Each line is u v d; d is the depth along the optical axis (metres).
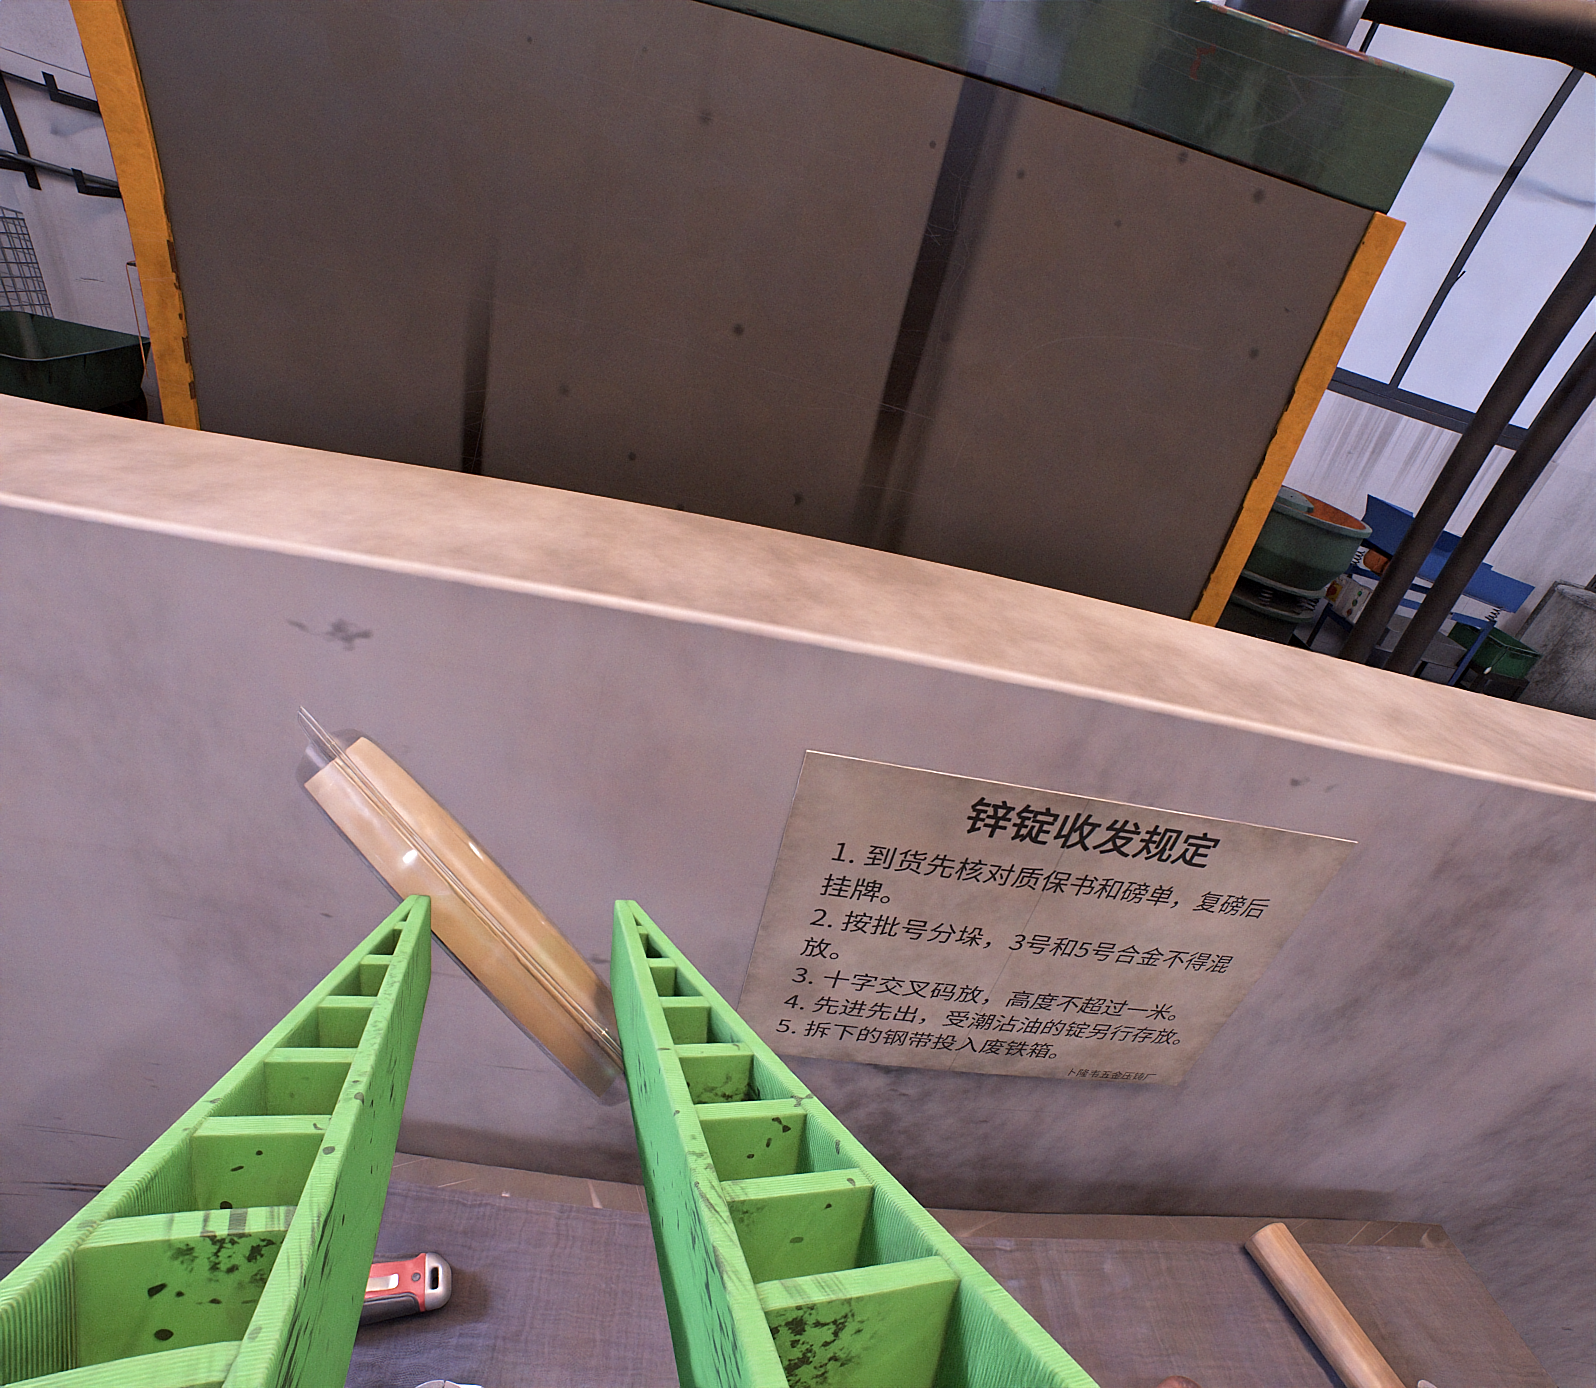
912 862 0.400
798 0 0.359
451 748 0.359
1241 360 0.448
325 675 0.337
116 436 0.358
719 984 0.445
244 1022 0.460
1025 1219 0.537
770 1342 0.063
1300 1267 0.511
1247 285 0.426
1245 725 0.365
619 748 0.361
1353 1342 0.475
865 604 0.370
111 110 0.364
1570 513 4.141
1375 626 0.607
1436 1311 0.532
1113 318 0.436
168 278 0.402
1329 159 0.397
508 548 0.340
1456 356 3.853
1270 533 3.431
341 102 0.368
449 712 0.349
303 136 0.375
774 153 0.389
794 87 0.373
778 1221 0.084
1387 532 3.708
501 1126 0.519
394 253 0.406
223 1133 0.079
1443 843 0.410
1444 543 3.576
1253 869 0.412
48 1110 0.509
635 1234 0.476
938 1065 0.490
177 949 0.426
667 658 0.338
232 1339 0.069
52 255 3.089
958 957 0.437
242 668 0.333
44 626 0.319
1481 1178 0.617
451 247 0.406
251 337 0.424
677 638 0.334
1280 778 0.382
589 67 0.366
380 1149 0.100
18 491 0.293
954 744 0.365
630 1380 0.408
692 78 0.370
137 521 0.298
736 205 0.402
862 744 0.364
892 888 0.409
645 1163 0.114
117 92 0.361
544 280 0.418
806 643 0.337
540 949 0.165
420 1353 0.396
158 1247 0.065
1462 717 0.445
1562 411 0.521
